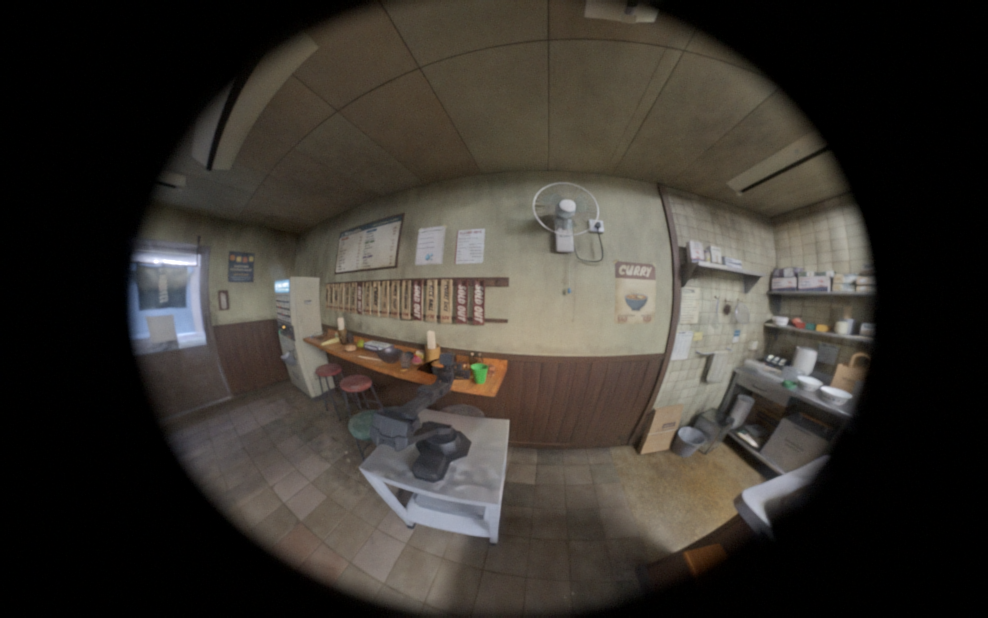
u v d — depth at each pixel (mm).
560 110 445
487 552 274
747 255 706
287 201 823
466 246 1124
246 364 912
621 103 331
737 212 686
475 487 330
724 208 720
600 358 1006
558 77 275
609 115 414
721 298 806
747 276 701
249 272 998
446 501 444
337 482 487
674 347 911
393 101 346
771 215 541
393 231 1210
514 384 1130
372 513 374
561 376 1073
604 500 522
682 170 610
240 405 644
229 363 727
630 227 933
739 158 321
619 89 270
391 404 1367
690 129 324
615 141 576
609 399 1020
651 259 923
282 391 1139
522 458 1020
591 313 1022
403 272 1222
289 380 1396
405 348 1243
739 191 487
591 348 1032
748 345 738
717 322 822
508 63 233
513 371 1125
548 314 1068
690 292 868
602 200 951
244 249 896
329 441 801
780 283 544
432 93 346
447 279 1144
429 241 1168
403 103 369
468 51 183
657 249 907
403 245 1213
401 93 315
